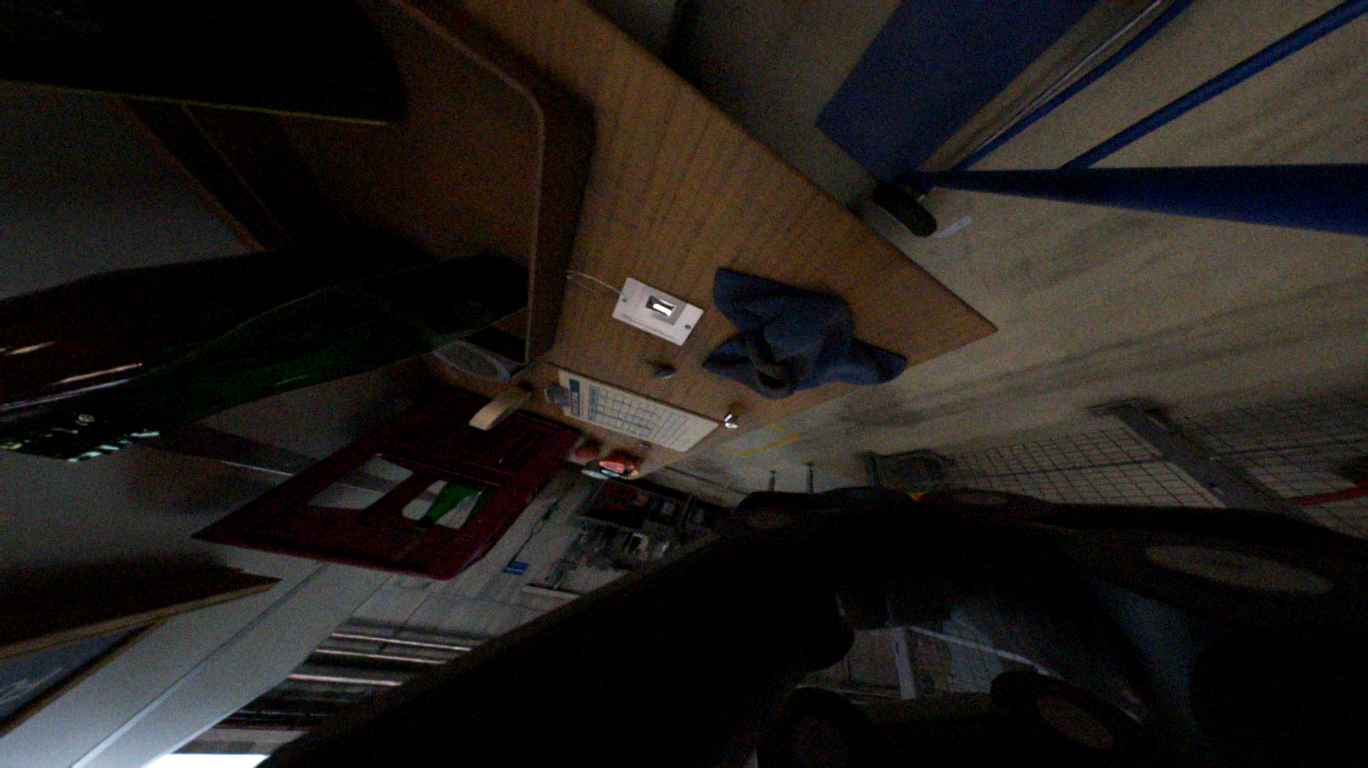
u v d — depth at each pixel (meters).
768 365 0.225
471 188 0.201
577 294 0.275
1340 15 0.156
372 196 0.224
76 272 0.188
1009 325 0.911
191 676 0.584
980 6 0.452
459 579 2.925
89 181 0.172
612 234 0.214
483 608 2.885
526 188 0.193
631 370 0.373
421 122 0.172
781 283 0.219
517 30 0.134
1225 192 0.125
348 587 0.974
